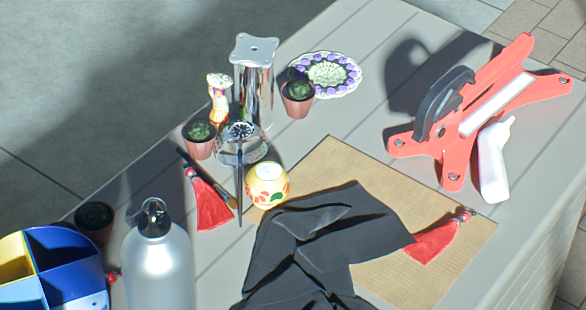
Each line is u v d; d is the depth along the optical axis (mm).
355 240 1427
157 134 2407
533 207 1509
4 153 2335
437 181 1539
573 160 1588
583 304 2098
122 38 2669
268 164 1458
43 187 2263
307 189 1506
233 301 1354
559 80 1694
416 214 1480
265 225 1439
